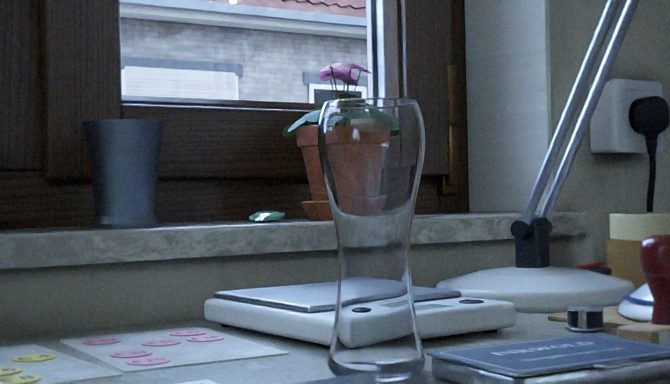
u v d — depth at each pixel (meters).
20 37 0.862
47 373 0.541
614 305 0.792
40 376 0.532
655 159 1.061
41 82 0.872
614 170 1.107
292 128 0.930
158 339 0.663
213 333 0.687
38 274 0.736
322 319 0.607
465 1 1.155
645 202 1.137
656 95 1.092
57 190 0.878
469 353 0.502
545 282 0.796
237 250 0.811
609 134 1.061
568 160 0.855
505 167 1.102
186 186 0.950
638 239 0.935
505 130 1.102
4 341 0.678
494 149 1.117
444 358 0.495
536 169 1.062
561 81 1.061
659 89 1.095
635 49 1.132
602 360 0.473
